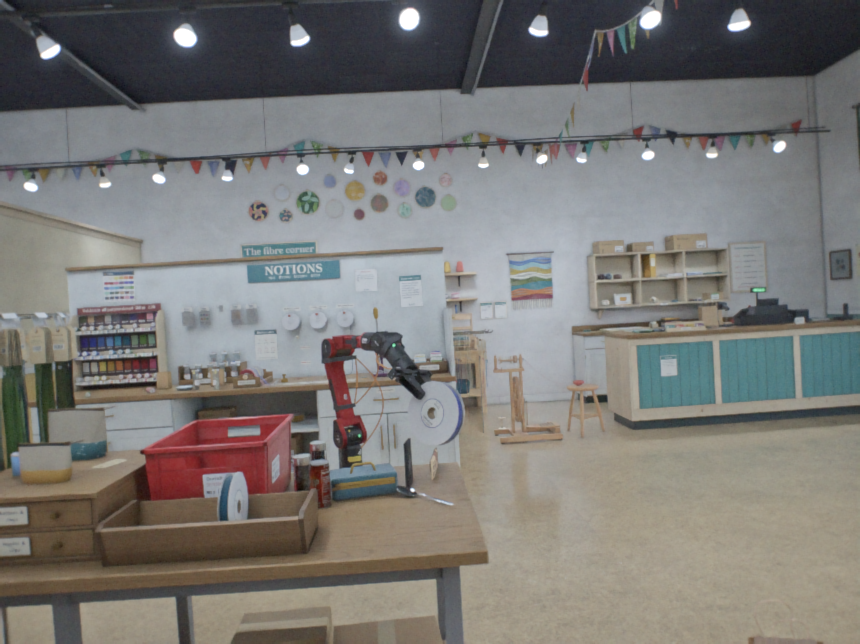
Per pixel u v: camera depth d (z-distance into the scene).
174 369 3.981
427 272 4.039
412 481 1.795
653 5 5.869
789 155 8.039
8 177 7.595
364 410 3.521
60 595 1.263
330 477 1.684
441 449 3.539
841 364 5.925
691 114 7.979
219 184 7.749
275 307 4.002
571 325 7.951
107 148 7.687
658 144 7.967
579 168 7.929
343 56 6.656
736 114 8.003
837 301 7.866
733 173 8.011
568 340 7.951
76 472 1.499
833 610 2.350
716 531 3.230
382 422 3.526
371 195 7.827
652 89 7.955
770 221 8.039
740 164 8.014
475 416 7.135
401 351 1.660
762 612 2.375
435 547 1.291
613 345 6.244
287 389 3.496
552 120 7.907
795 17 6.266
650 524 3.393
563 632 2.328
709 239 8.009
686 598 2.529
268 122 7.764
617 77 7.747
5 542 1.305
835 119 7.690
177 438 1.699
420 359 3.955
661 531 3.280
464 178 7.872
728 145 8.004
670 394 5.859
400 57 6.772
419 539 1.342
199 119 7.729
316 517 1.434
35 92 7.084
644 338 5.828
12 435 1.909
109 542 1.264
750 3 5.917
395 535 1.375
